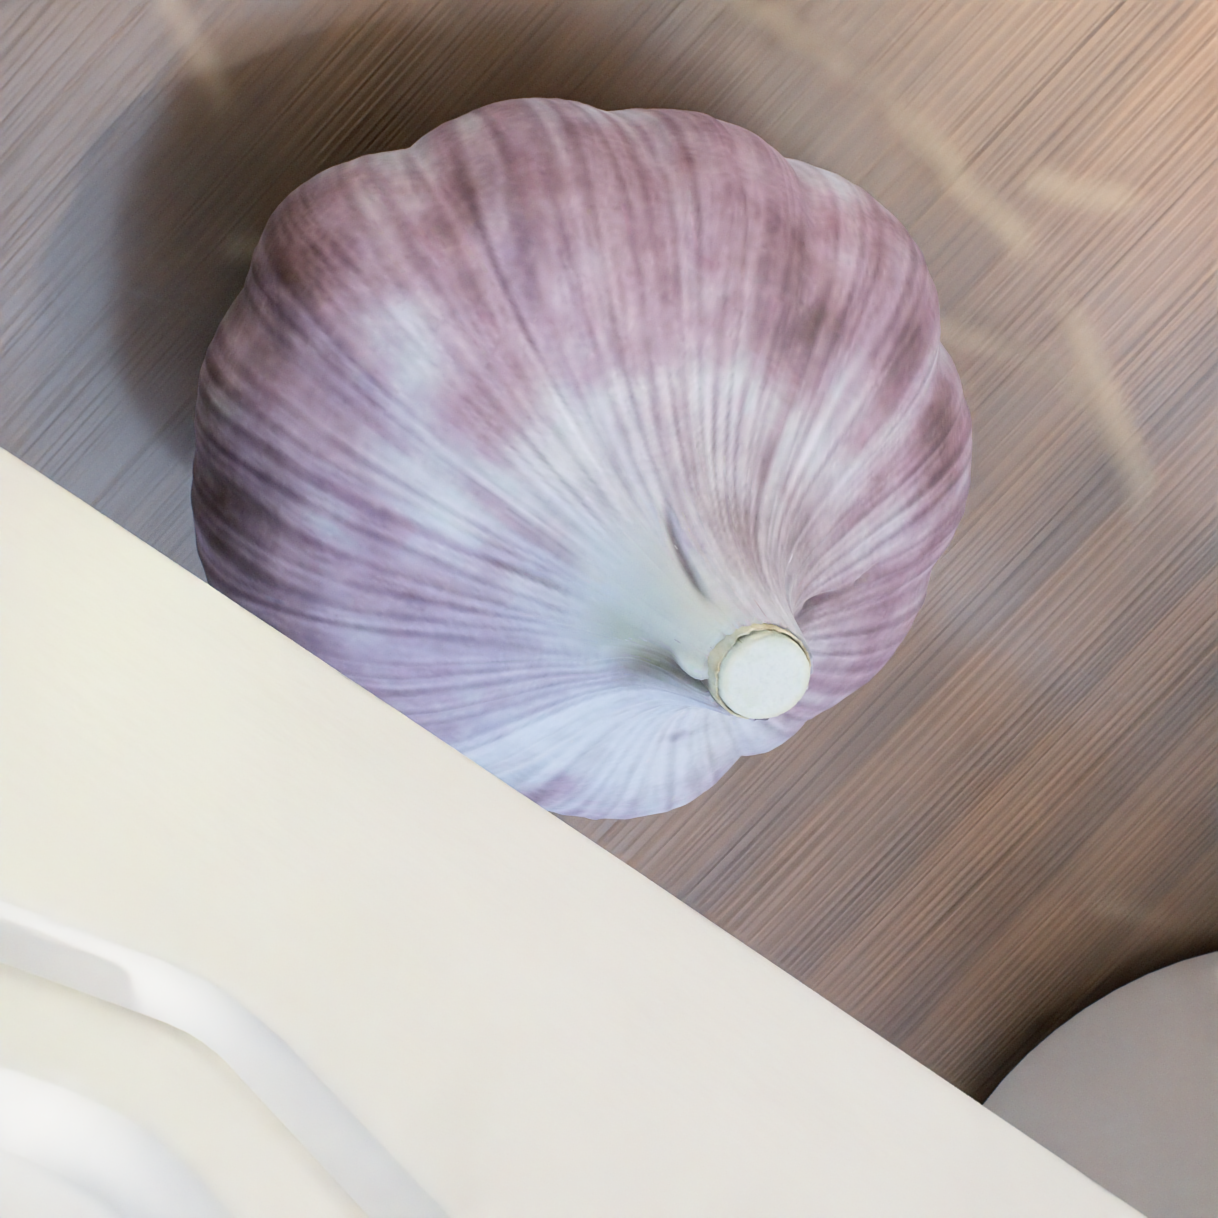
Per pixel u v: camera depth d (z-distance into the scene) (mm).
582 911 58
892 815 287
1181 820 298
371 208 221
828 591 226
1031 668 285
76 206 240
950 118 258
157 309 245
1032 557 280
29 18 232
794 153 256
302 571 223
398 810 57
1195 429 279
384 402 217
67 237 241
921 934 294
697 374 218
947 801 288
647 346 217
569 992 54
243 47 238
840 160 257
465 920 54
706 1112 53
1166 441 278
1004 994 300
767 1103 55
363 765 58
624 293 217
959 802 289
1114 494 279
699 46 249
